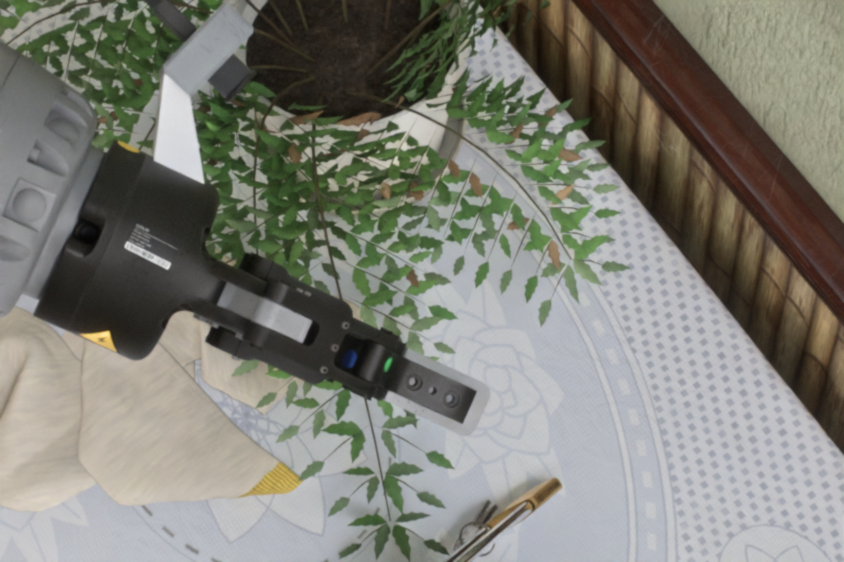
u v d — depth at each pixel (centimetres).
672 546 125.1
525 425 129.1
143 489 126.6
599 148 145.3
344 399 119.6
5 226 78.3
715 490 126.6
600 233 134.8
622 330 131.7
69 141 79.9
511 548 125.5
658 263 133.4
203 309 80.6
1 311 81.4
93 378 130.1
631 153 140.4
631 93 134.9
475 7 119.6
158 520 127.1
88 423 128.4
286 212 120.1
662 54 124.3
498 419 129.3
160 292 80.4
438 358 119.1
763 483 126.6
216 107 123.7
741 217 129.6
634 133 138.1
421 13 125.7
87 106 81.9
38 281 81.2
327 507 127.1
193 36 82.3
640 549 125.1
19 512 127.7
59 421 129.3
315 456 128.7
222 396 130.7
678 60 123.7
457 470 127.9
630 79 133.9
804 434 127.6
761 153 120.4
